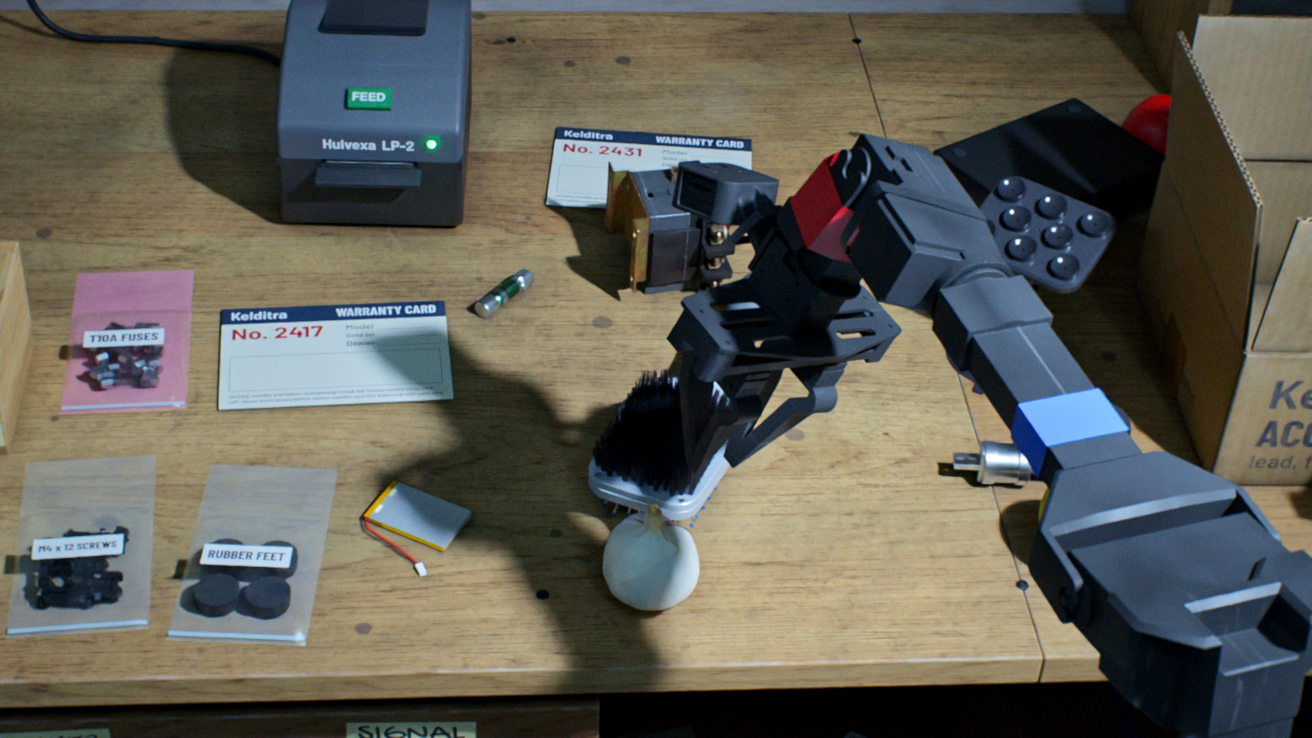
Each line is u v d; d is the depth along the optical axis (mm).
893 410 1468
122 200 1621
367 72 1565
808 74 1813
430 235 1604
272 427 1424
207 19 1838
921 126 1756
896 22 1889
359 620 1289
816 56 1837
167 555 1324
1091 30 1894
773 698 1945
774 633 1296
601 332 1521
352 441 1416
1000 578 1343
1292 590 889
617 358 1498
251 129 1706
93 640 1266
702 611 1308
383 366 1475
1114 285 1594
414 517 1353
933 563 1351
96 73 1761
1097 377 1507
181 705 1309
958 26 1889
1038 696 2045
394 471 1395
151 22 1830
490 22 1856
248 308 1519
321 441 1415
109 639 1267
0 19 1822
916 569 1346
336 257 1576
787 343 1237
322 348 1488
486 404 1453
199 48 1795
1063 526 935
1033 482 1416
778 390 1479
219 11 1850
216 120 1714
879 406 1470
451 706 1319
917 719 1958
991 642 1299
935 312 1065
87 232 1587
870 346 1215
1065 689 2054
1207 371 1421
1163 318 1519
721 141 1719
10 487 1366
